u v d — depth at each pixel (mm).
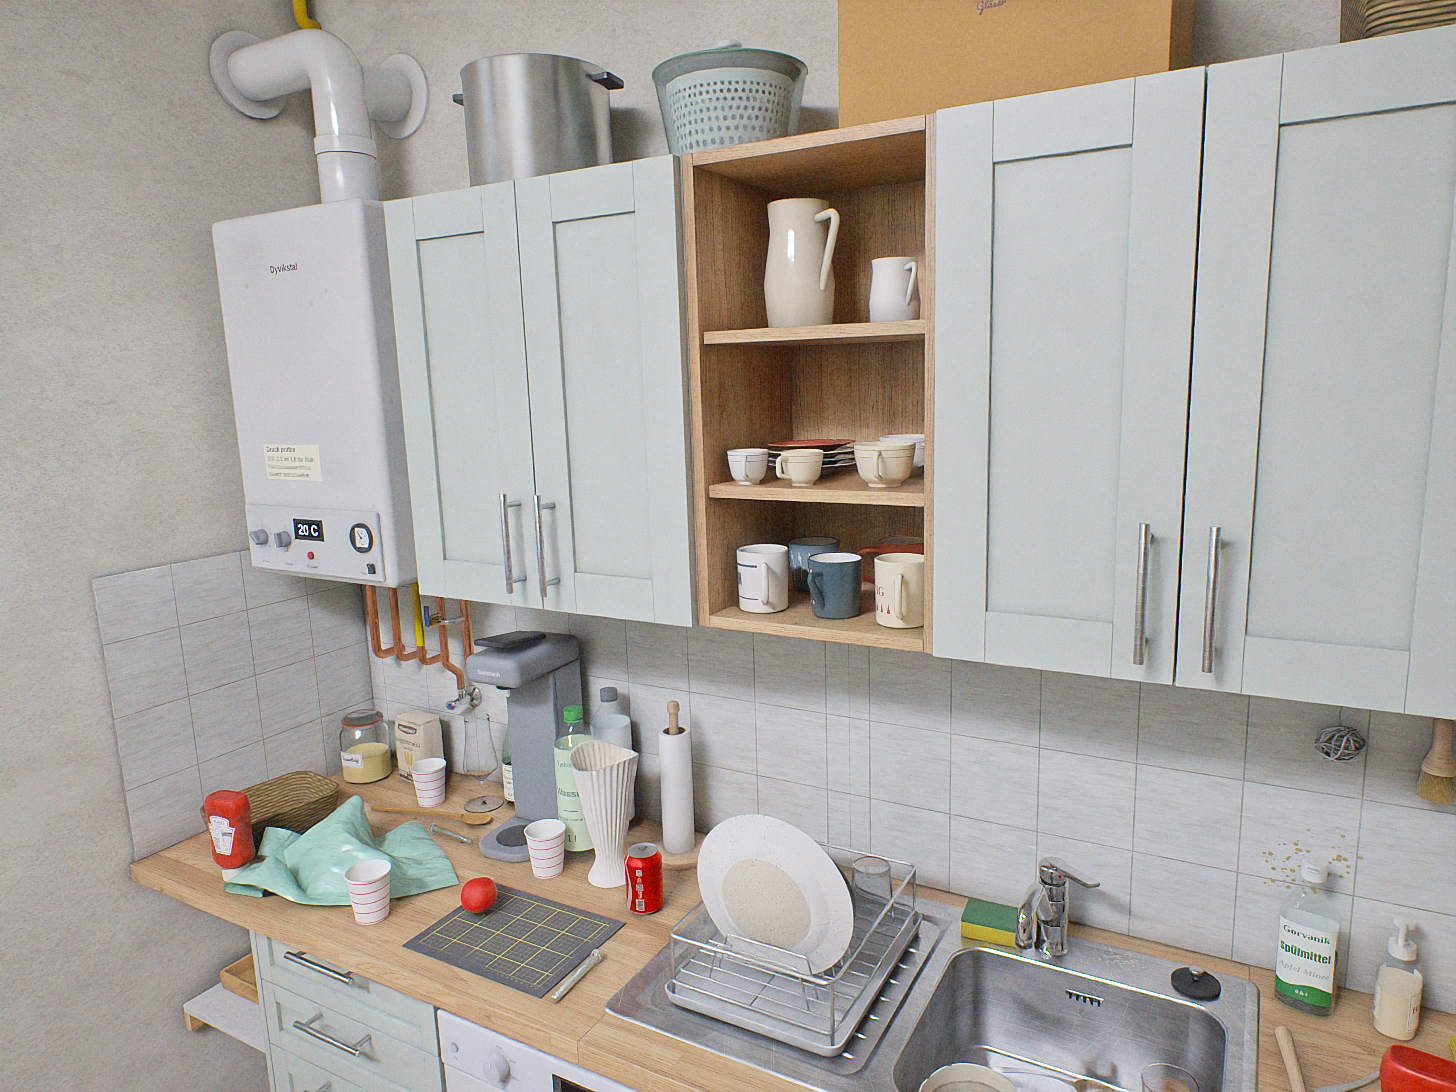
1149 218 1064
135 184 1825
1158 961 1476
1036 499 1185
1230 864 1454
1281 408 1040
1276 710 1386
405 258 1627
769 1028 1330
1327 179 985
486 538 1656
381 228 1729
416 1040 1591
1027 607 1213
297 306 1803
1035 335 1152
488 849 1862
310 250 1759
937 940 1556
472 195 1532
